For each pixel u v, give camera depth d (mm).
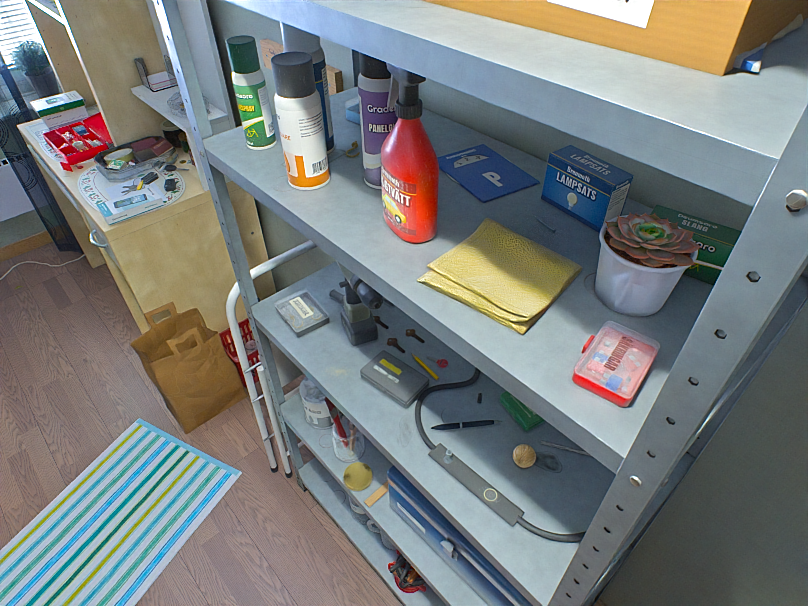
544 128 877
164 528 1706
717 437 907
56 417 2028
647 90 346
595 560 601
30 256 2768
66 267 2698
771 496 880
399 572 1449
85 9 1663
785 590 952
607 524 550
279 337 1174
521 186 822
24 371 2197
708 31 355
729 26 345
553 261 663
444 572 1178
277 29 1339
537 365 565
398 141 647
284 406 1511
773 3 368
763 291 315
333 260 1738
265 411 2040
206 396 1919
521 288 639
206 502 1770
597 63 383
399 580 1478
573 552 829
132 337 2333
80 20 1669
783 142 291
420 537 1236
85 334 2349
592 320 613
